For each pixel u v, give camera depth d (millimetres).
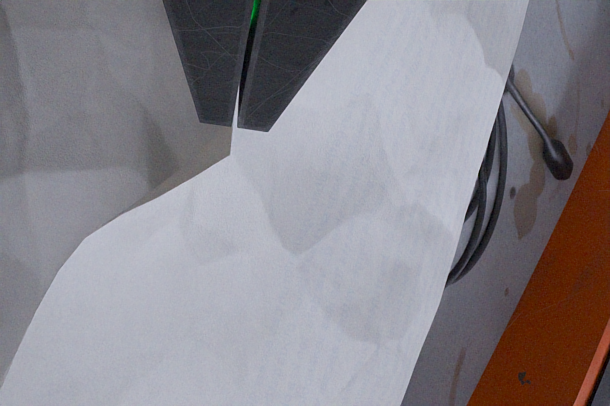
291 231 124
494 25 160
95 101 136
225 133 97
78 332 89
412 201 146
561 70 355
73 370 90
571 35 361
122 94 139
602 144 391
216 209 109
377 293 141
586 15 373
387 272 143
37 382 86
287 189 121
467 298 307
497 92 173
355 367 138
